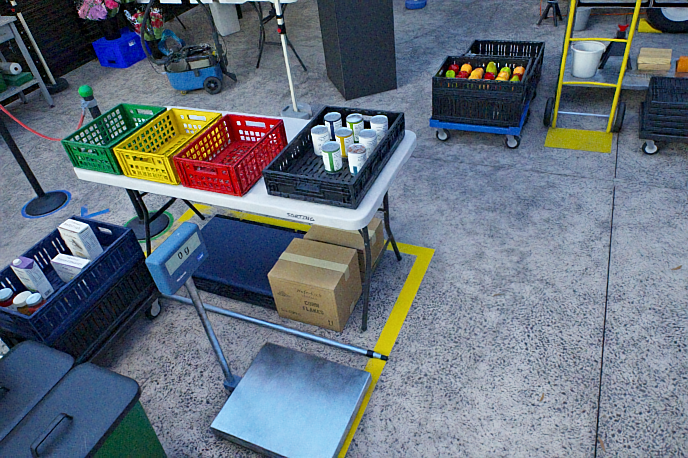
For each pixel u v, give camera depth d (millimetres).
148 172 2217
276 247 2873
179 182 2184
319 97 4504
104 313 2291
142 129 2320
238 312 2588
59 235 2423
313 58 5271
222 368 2127
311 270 2341
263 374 2178
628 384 2031
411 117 4008
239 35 6172
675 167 3102
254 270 2737
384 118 2192
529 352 2201
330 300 2282
